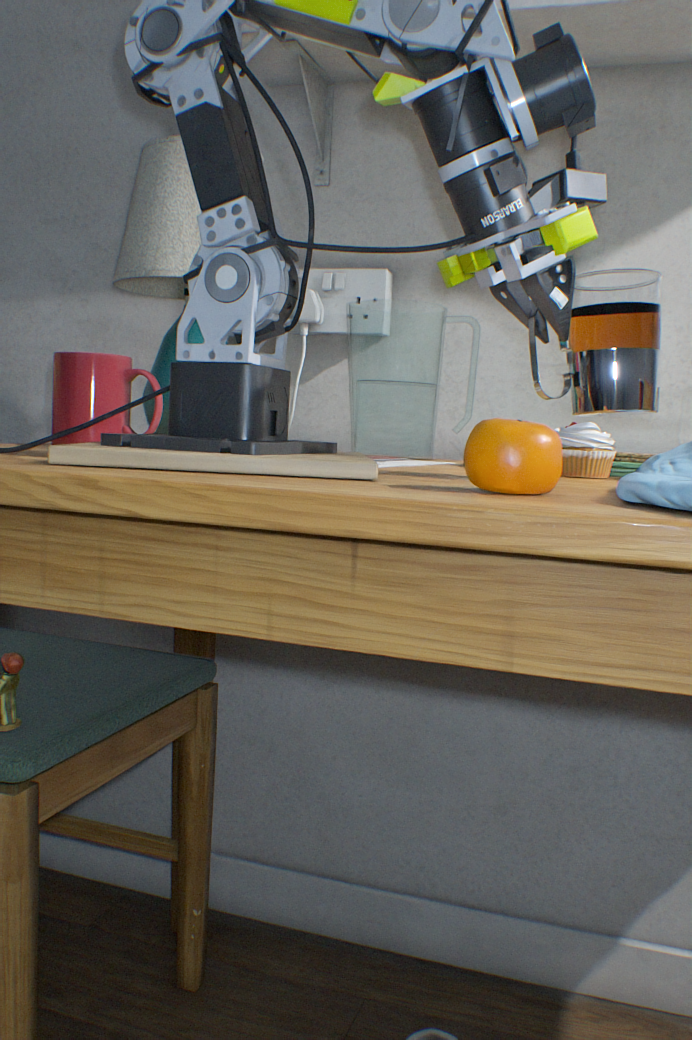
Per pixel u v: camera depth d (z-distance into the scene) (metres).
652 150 1.136
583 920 1.248
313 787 1.360
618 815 1.221
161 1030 1.126
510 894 1.278
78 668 1.078
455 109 0.625
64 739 0.868
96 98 1.378
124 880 1.466
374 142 1.248
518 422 0.564
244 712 1.386
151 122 1.352
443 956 1.303
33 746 0.839
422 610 0.532
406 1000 1.218
